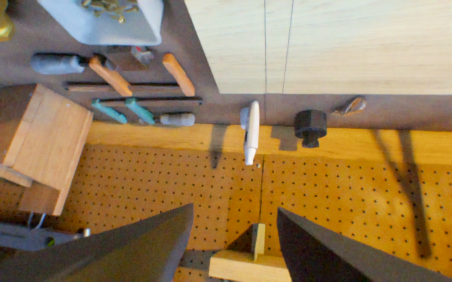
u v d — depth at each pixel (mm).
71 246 54
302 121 486
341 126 549
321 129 469
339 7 232
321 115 480
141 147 632
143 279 66
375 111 463
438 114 447
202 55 355
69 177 572
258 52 308
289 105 478
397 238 456
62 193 556
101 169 630
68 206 609
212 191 555
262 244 493
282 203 517
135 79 445
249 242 502
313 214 498
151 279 70
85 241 57
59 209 549
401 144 519
